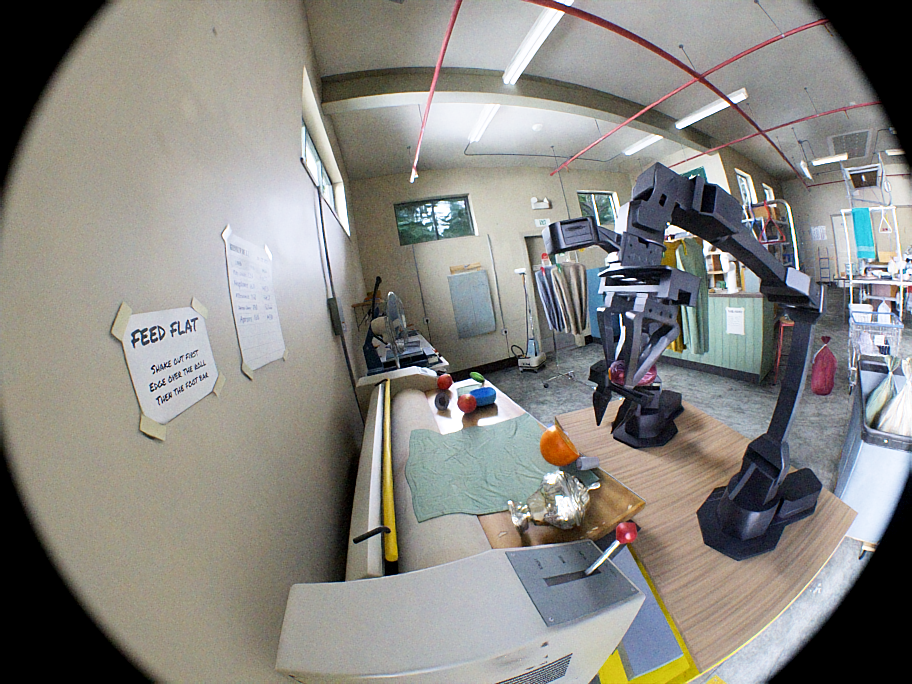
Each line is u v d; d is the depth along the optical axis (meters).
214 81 0.300
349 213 3.124
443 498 0.503
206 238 0.365
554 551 0.306
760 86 1.165
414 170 2.946
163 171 0.226
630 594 0.207
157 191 0.221
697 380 2.316
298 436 0.627
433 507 0.474
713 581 0.186
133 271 0.187
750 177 3.211
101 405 0.112
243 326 0.478
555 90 2.089
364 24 1.127
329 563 0.491
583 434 0.777
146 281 0.212
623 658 0.326
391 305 1.524
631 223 0.230
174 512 0.163
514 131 3.063
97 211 0.113
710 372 2.335
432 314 4.060
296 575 0.340
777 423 0.240
